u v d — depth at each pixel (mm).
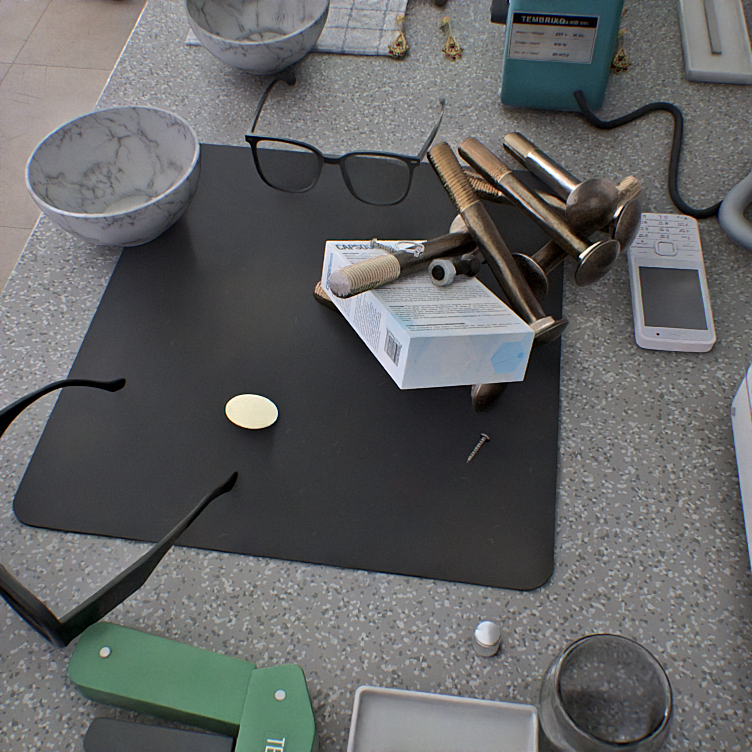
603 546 580
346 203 770
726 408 643
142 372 665
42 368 671
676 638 543
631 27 925
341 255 645
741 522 589
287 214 763
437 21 936
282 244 742
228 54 827
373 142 822
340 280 573
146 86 876
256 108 786
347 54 903
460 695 525
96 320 696
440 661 537
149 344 681
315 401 648
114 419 640
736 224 723
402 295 599
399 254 613
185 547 583
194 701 500
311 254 735
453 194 666
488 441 621
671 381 657
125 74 888
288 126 837
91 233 686
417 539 582
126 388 656
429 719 514
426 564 571
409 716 515
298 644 544
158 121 751
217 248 740
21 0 2656
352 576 570
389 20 931
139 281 719
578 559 575
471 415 639
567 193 696
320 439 628
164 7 958
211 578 570
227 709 497
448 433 630
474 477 609
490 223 662
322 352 674
